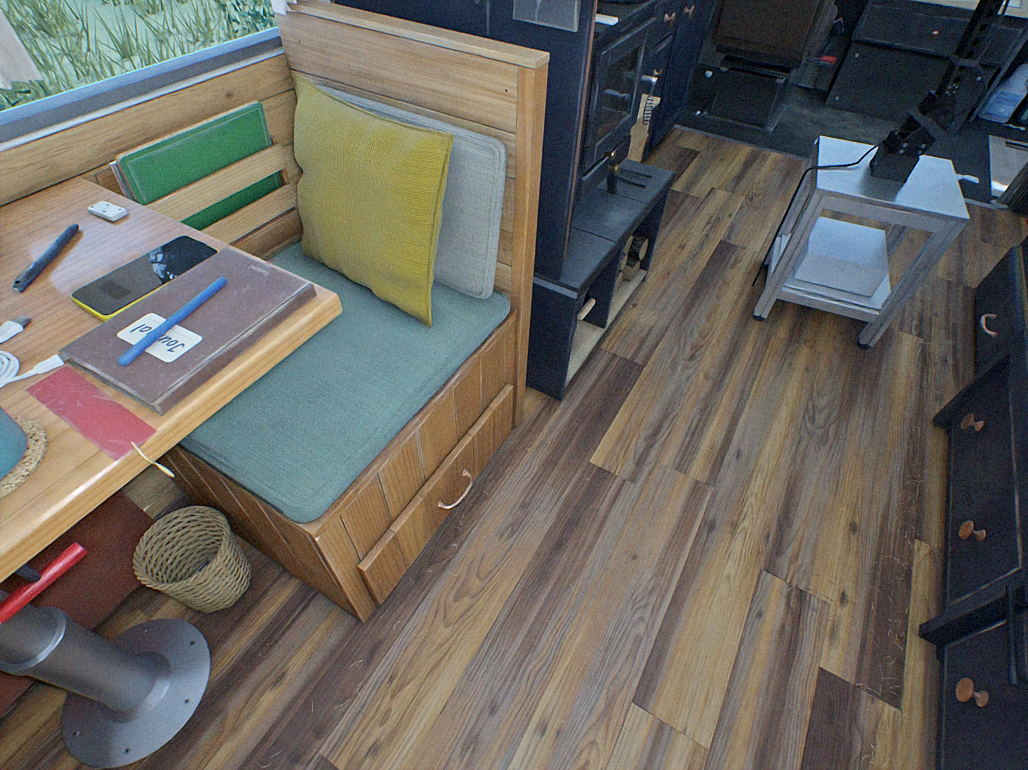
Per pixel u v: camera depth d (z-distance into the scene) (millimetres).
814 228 1675
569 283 1203
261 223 1016
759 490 1322
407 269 914
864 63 2836
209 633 1058
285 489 760
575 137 963
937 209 1345
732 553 1209
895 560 1212
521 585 1144
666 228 2110
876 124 2877
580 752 949
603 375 1565
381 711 980
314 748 939
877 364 1637
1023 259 1673
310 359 914
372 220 903
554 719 981
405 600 1114
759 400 1521
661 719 987
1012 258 1712
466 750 945
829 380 1584
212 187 902
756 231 2119
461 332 984
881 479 1357
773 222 2169
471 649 1056
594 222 1377
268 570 1146
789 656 1068
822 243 1619
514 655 1051
